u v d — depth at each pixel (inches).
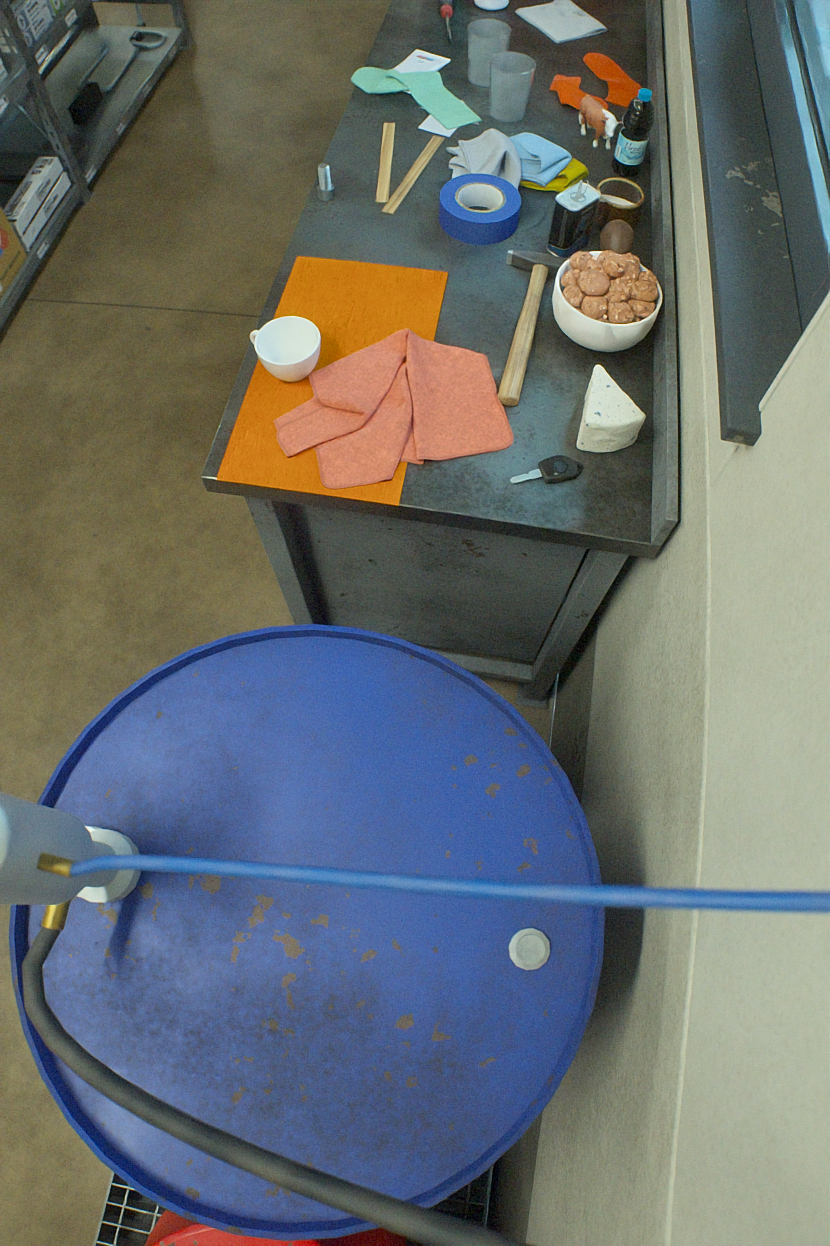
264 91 112.82
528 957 25.62
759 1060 18.09
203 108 110.88
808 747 19.41
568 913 26.70
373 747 29.25
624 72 57.07
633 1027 29.02
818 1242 13.95
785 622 22.35
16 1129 54.57
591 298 40.11
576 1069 36.29
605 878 39.16
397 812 28.22
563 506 38.90
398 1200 15.39
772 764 21.53
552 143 49.55
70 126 103.95
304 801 28.34
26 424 83.96
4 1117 54.90
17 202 88.75
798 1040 16.46
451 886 14.91
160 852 27.40
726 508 29.67
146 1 113.04
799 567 21.89
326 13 124.46
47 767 67.54
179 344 88.88
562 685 67.79
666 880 29.18
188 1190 22.54
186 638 73.17
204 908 26.60
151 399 85.34
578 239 45.64
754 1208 16.55
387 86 54.12
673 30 52.40
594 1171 29.42
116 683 71.13
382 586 56.44
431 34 59.08
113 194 101.63
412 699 30.07
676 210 45.41
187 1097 23.80
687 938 25.45
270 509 43.90
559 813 28.25
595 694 51.40
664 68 54.66
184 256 95.57
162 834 27.69
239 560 76.74
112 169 104.26
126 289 93.06
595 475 39.73
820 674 19.46
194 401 85.18
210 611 74.38
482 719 29.76
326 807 28.26
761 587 24.77
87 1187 53.02
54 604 74.47
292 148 105.77
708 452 33.53
